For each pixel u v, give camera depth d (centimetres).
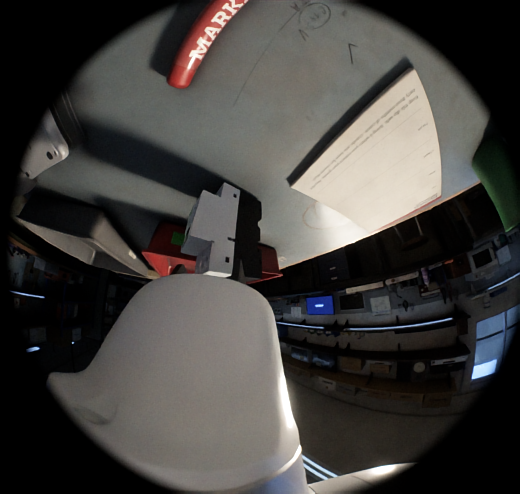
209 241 9.4
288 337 259.9
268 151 9.5
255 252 12.2
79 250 18.1
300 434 72.3
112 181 8.7
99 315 117.1
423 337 76.8
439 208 81.2
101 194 9.5
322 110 6.1
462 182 6.5
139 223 17.1
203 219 9.4
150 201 13.2
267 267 25.7
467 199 43.3
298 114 6.6
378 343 120.8
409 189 10.7
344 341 162.0
